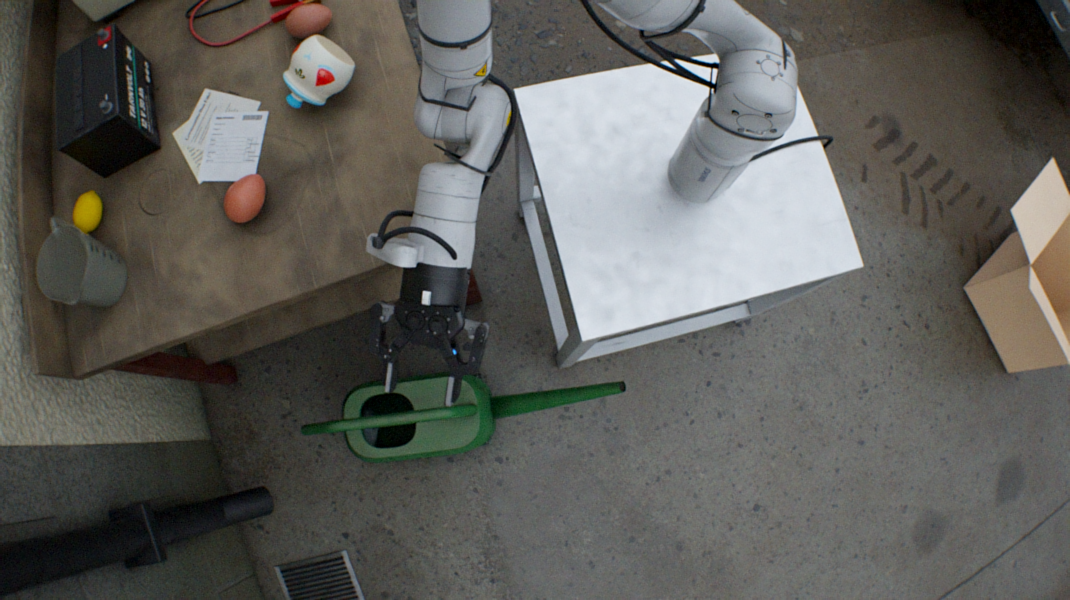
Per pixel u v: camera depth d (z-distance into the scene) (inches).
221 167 36.99
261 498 51.97
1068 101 63.91
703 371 58.50
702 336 59.09
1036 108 63.58
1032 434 56.00
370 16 38.77
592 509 56.44
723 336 59.05
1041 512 54.14
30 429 31.43
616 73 38.20
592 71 64.18
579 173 37.02
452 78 23.79
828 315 59.19
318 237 36.10
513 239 61.06
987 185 61.54
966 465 55.81
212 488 54.03
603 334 35.34
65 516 31.71
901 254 60.18
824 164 36.98
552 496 56.73
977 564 53.58
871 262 60.08
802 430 57.23
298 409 58.49
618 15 21.77
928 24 65.64
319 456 57.67
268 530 56.37
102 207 36.86
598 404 58.17
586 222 36.49
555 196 36.79
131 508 36.69
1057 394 56.69
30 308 31.78
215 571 48.12
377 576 55.53
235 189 34.35
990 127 62.95
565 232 36.40
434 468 57.36
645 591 54.86
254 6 39.29
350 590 55.13
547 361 58.96
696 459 57.04
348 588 55.24
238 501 50.23
